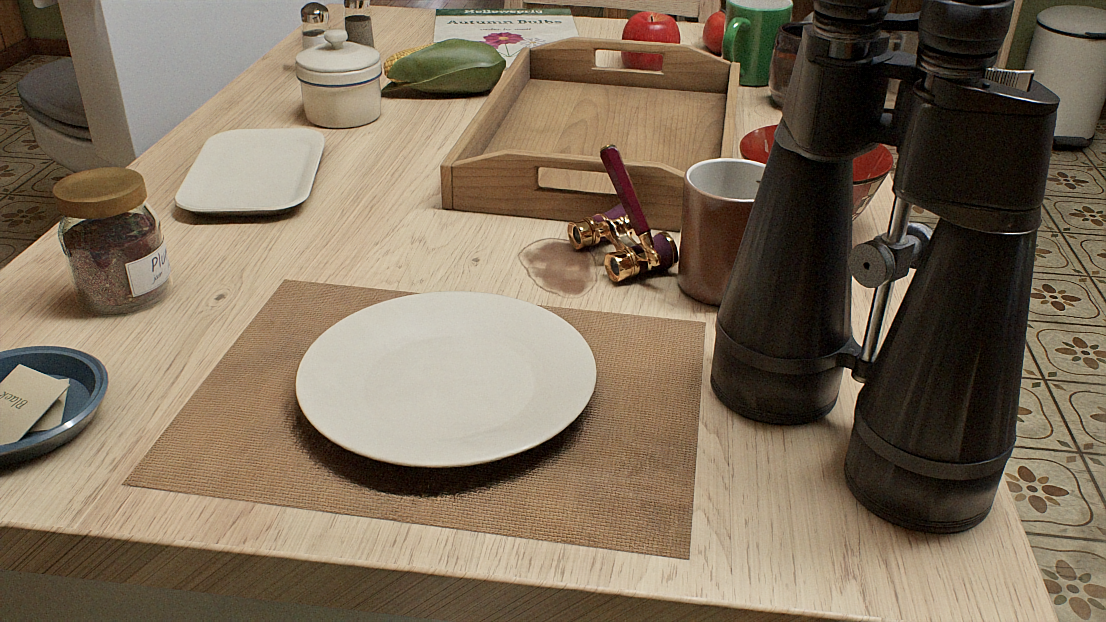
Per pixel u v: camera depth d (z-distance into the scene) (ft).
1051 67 9.635
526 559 1.809
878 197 3.144
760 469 2.031
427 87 3.783
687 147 3.385
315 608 2.073
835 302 2.032
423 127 3.575
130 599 2.135
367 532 1.860
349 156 3.343
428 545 1.835
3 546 1.894
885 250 1.877
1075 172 9.451
